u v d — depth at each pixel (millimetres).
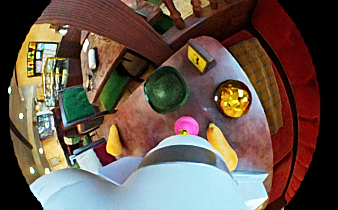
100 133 1642
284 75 194
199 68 178
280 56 135
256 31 226
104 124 1496
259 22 125
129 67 1064
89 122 1170
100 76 348
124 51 288
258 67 240
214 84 181
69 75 972
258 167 140
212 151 51
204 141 92
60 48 979
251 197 82
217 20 204
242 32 246
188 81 204
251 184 121
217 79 176
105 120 1456
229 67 159
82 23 56
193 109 208
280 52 121
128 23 109
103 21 78
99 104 1485
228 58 156
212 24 223
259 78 251
